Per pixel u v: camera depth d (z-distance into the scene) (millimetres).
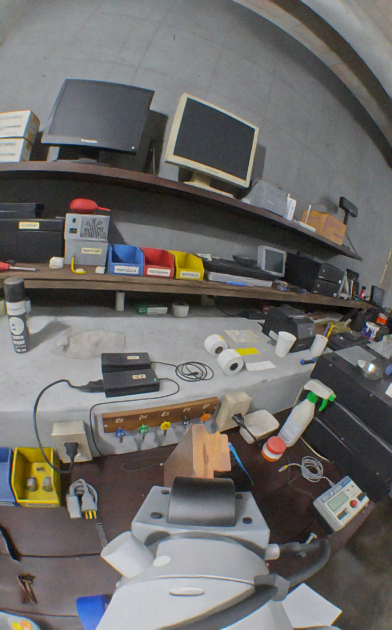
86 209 631
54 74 358
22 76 286
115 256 759
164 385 532
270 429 612
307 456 589
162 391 510
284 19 412
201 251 1034
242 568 52
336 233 1141
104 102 458
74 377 464
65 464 403
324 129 984
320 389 549
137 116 528
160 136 703
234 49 557
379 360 714
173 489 106
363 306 1533
